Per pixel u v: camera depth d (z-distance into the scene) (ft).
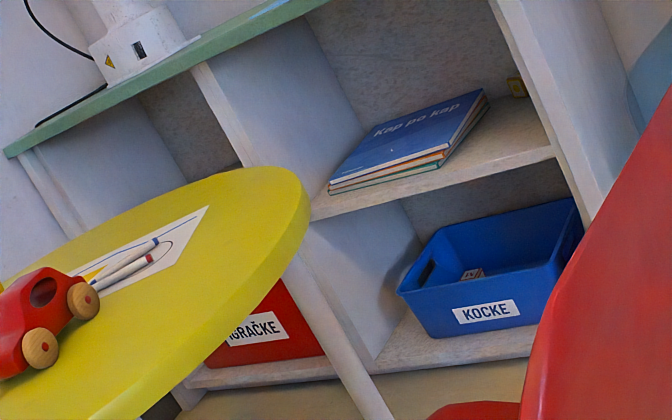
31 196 4.635
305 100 4.172
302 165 4.040
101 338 2.037
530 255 4.231
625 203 0.860
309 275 2.799
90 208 4.734
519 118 3.612
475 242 4.363
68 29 5.091
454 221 4.592
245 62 3.856
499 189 4.347
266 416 4.581
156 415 4.998
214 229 2.450
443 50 4.068
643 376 0.885
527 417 0.670
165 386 1.710
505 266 4.337
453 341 3.963
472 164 3.371
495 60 3.967
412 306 3.979
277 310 4.427
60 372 1.953
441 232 4.425
